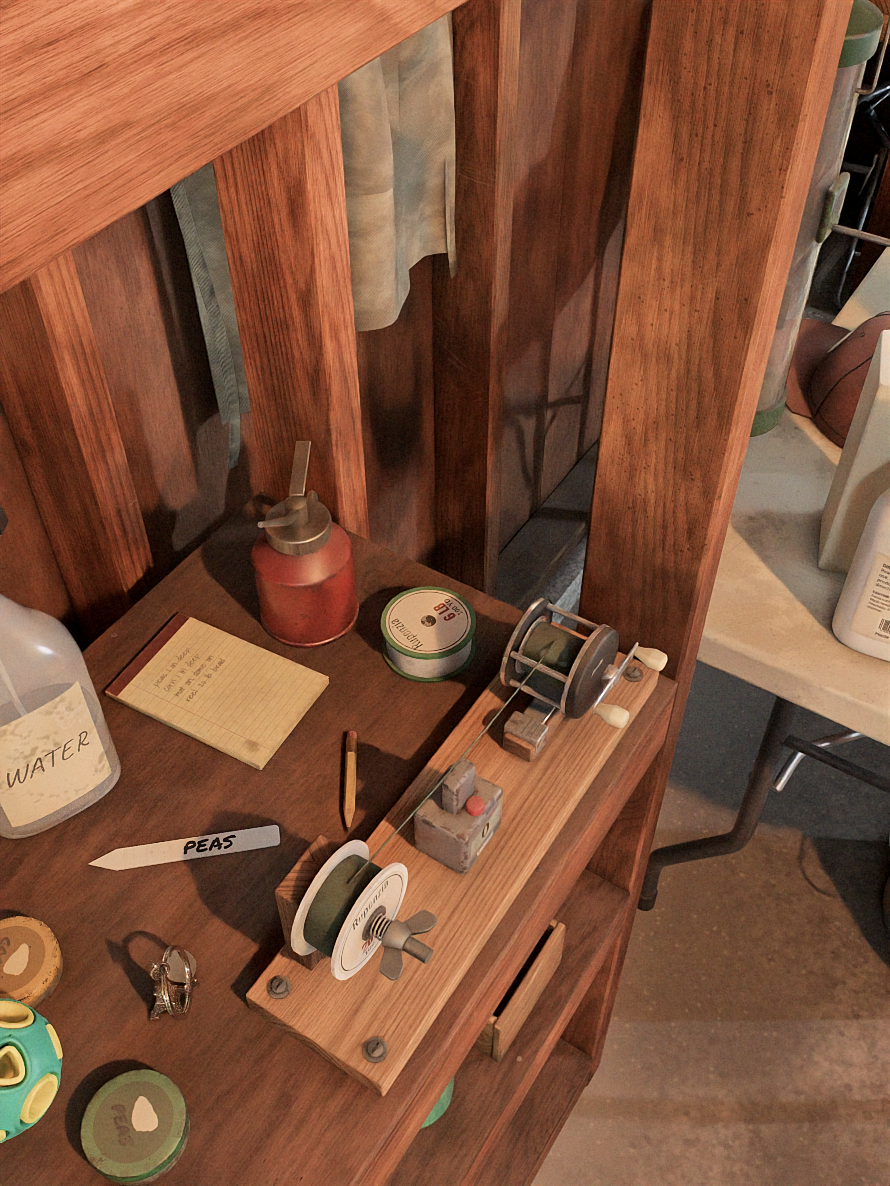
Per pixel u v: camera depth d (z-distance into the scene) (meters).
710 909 1.657
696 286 0.661
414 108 1.193
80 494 0.941
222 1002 0.720
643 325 0.698
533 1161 1.338
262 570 0.869
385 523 1.584
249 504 1.022
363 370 1.373
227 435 1.195
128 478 0.949
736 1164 1.429
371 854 0.767
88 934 0.751
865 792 1.788
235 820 0.807
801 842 1.730
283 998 0.702
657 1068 1.507
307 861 0.671
